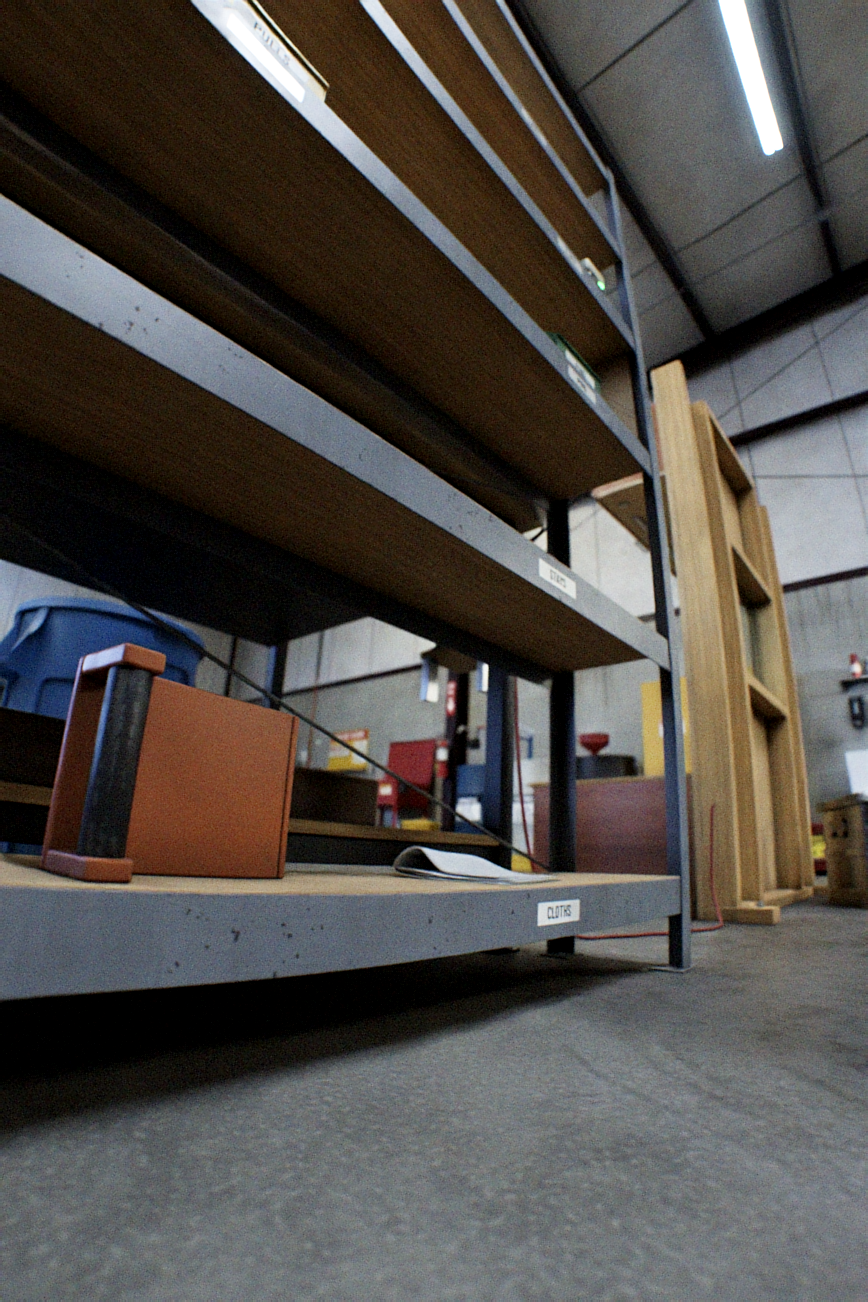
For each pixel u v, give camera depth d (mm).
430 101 802
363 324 852
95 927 294
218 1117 332
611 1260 223
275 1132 320
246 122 576
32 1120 303
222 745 467
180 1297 195
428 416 998
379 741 8112
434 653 1420
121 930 303
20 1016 464
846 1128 334
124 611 1899
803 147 4329
